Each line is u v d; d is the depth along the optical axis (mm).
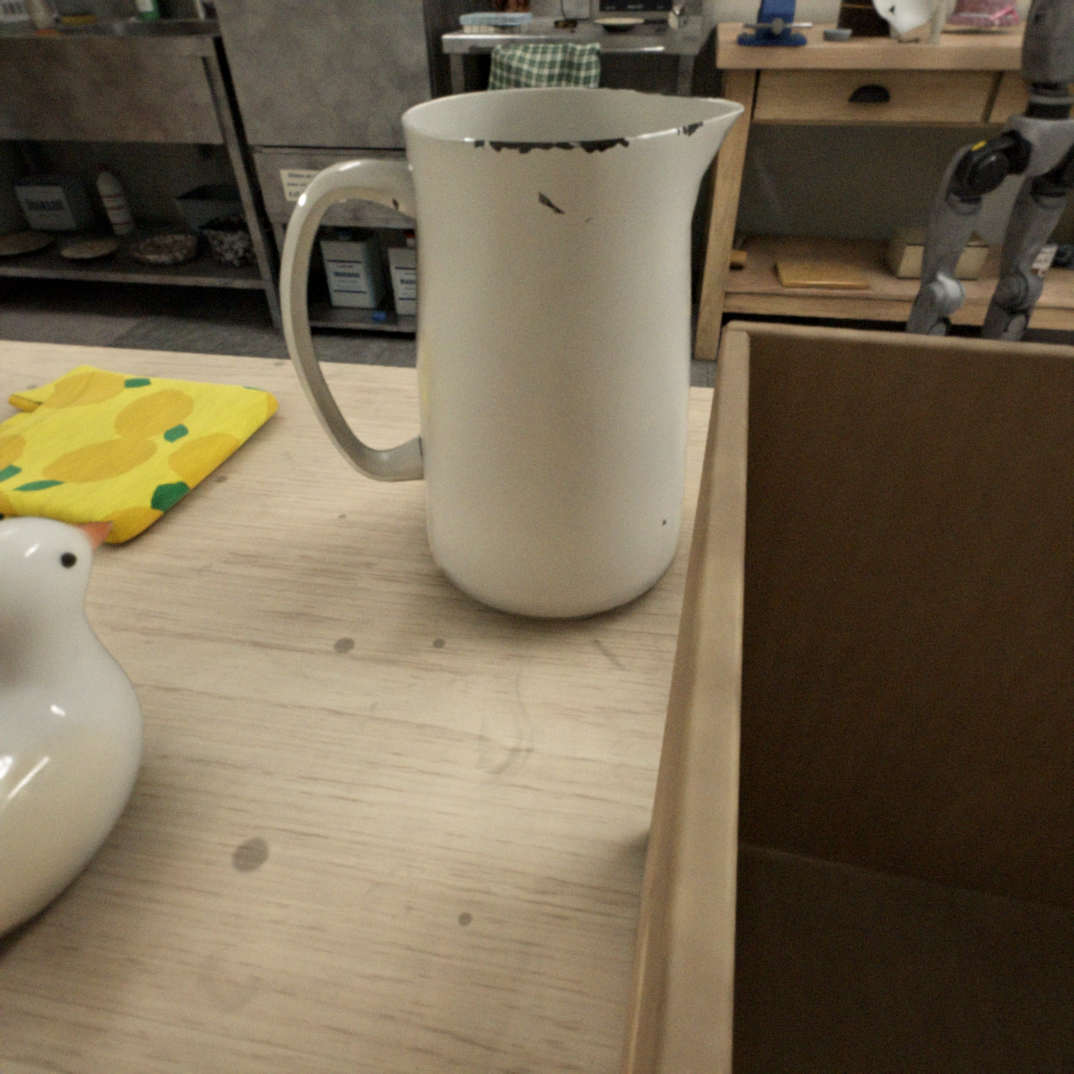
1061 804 193
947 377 132
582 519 285
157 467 395
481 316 246
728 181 2092
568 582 303
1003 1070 191
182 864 243
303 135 2181
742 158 2050
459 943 222
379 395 493
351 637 321
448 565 326
